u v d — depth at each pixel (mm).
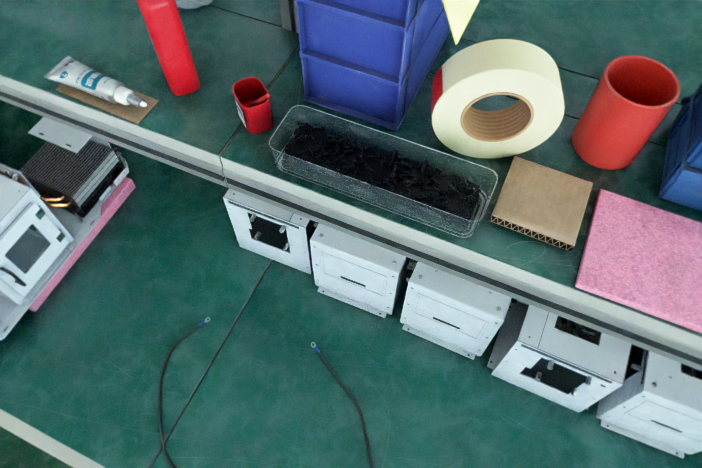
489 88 559
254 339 898
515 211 599
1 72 729
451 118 600
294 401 847
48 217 884
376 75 615
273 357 882
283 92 708
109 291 941
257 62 737
